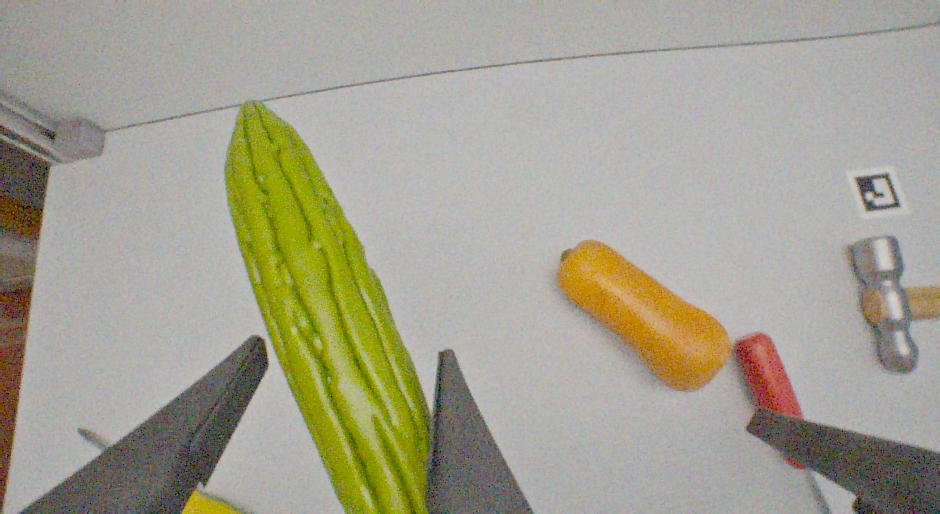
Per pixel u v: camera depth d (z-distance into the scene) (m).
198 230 0.405
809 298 0.357
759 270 0.365
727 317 0.358
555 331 0.365
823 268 0.362
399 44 0.384
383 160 0.409
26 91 0.371
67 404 0.374
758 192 0.381
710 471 0.332
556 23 0.377
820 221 0.372
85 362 0.382
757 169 0.386
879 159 0.381
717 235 0.375
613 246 0.378
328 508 0.343
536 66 0.422
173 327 0.385
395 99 0.423
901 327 0.326
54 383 0.380
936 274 0.355
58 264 0.407
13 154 0.898
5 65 0.342
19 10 0.298
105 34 0.326
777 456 0.331
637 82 0.413
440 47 0.394
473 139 0.408
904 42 0.408
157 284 0.395
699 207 0.381
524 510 0.092
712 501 0.327
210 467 0.108
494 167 0.401
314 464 0.352
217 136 0.427
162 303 0.391
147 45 0.342
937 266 0.356
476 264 0.382
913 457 0.107
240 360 0.130
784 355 0.348
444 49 0.397
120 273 0.400
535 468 0.342
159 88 0.392
